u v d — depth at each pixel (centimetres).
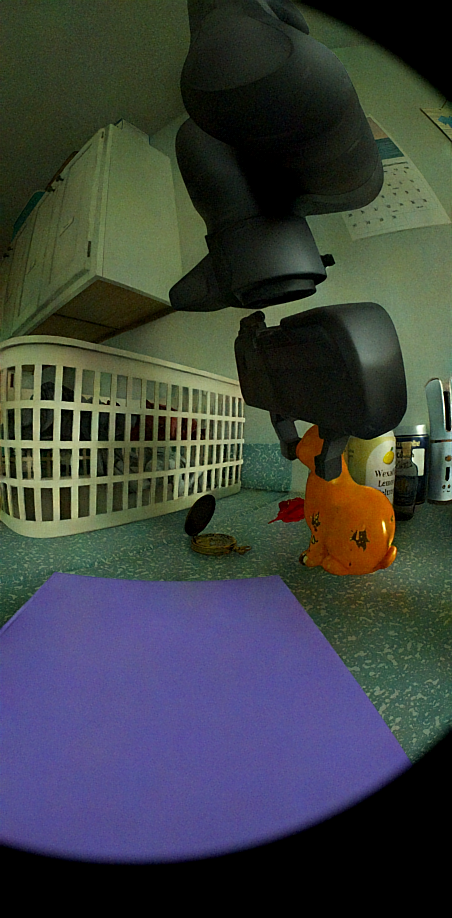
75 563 24.3
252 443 60.9
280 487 54.5
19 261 114.3
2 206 142.0
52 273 80.8
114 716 6.6
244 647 10.5
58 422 31.1
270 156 9.4
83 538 31.5
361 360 11.1
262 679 7.9
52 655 10.3
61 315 91.7
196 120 9.5
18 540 29.0
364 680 5.8
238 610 14.2
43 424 39.3
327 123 5.4
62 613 14.4
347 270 44.6
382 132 23.9
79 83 60.6
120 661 10.3
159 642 11.8
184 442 44.5
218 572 21.9
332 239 46.1
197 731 5.6
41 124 83.1
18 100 64.4
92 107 76.3
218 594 16.5
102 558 26.0
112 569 23.4
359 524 16.1
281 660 8.8
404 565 14.5
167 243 79.4
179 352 82.9
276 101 5.5
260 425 62.6
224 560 24.4
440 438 25.7
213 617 13.8
